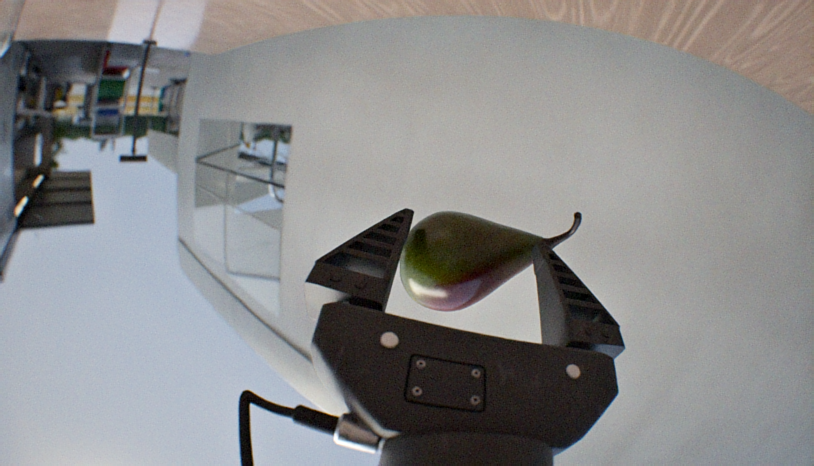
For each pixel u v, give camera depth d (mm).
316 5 546
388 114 777
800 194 287
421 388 83
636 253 520
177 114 5812
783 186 316
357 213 869
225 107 1207
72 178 3738
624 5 308
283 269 1091
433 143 725
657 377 504
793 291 306
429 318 794
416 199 770
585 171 560
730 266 408
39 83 1797
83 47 1846
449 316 762
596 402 84
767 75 230
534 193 621
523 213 638
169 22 549
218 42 811
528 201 629
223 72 1214
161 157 6146
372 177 828
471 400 81
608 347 112
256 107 1063
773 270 344
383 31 748
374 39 765
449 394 83
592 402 84
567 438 74
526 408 81
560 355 99
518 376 91
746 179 371
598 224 560
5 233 994
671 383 485
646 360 518
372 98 794
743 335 387
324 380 97
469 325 737
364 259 131
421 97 726
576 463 616
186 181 1571
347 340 92
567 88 551
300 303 1071
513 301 674
